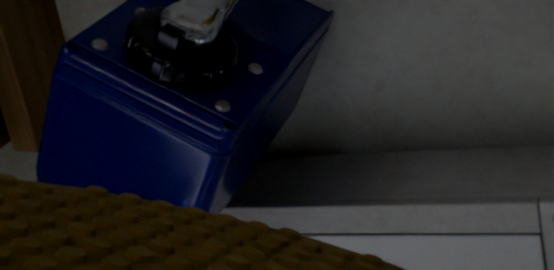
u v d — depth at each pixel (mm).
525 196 298
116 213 90
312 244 98
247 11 305
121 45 262
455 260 317
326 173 351
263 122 285
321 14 327
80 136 263
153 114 249
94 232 81
